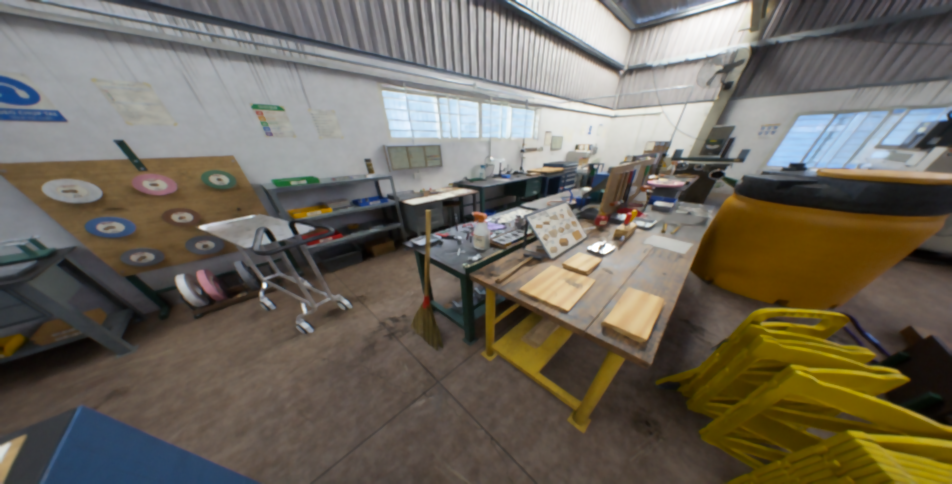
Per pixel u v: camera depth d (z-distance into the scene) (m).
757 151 4.932
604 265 1.125
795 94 4.346
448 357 1.419
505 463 0.946
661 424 1.067
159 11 1.419
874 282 2.077
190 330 1.662
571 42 4.157
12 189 1.298
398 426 1.076
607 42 5.007
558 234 1.284
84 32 1.264
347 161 2.382
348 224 2.575
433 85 2.646
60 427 0.376
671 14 5.014
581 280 0.985
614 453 0.971
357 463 0.954
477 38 2.971
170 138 1.590
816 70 4.174
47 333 1.382
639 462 0.942
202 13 1.490
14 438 0.363
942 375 0.991
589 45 4.436
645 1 4.748
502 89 2.982
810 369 0.717
